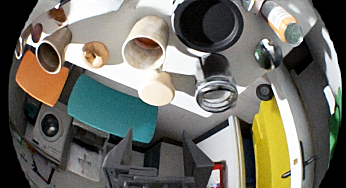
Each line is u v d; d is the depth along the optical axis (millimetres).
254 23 302
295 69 1219
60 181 1658
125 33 348
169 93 421
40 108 1604
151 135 698
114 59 411
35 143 1305
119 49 385
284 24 187
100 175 2194
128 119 687
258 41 339
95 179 2100
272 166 1005
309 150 519
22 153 1218
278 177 920
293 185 282
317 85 904
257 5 204
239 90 486
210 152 2046
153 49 354
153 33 263
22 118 1380
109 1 261
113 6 273
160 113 1963
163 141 2413
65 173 1813
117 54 398
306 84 1054
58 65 318
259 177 1468
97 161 2297
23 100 1378
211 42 289
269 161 1143
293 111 459
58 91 543
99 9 288
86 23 313
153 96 432
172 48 382
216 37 279
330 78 487
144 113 726
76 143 2227
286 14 180
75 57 398
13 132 1091
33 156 1469
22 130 1367
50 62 312
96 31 336
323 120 751
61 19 283
